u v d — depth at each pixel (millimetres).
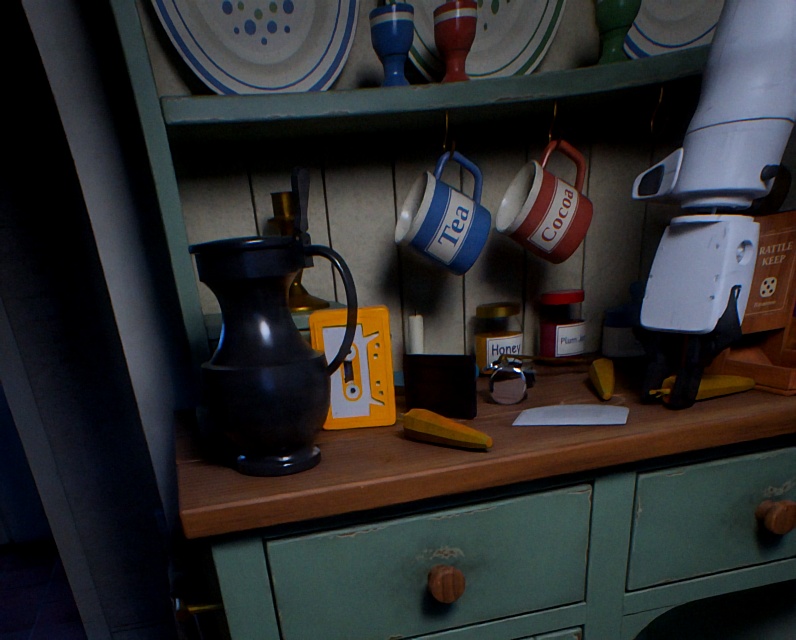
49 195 1661
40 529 3101
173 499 1100
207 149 905
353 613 748
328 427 848
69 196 1670
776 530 804
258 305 637
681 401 776
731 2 660
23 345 1775
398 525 716
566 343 1050
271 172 933
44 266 1715
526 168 880
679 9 964
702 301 720
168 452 1067
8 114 1594
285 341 653
